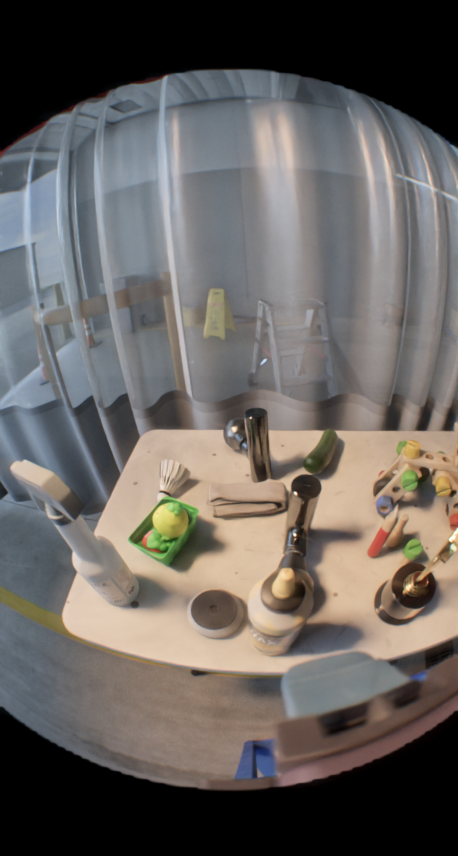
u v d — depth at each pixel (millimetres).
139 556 463
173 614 376
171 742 507
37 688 580
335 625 340
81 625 345
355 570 412
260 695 708
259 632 246
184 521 418
